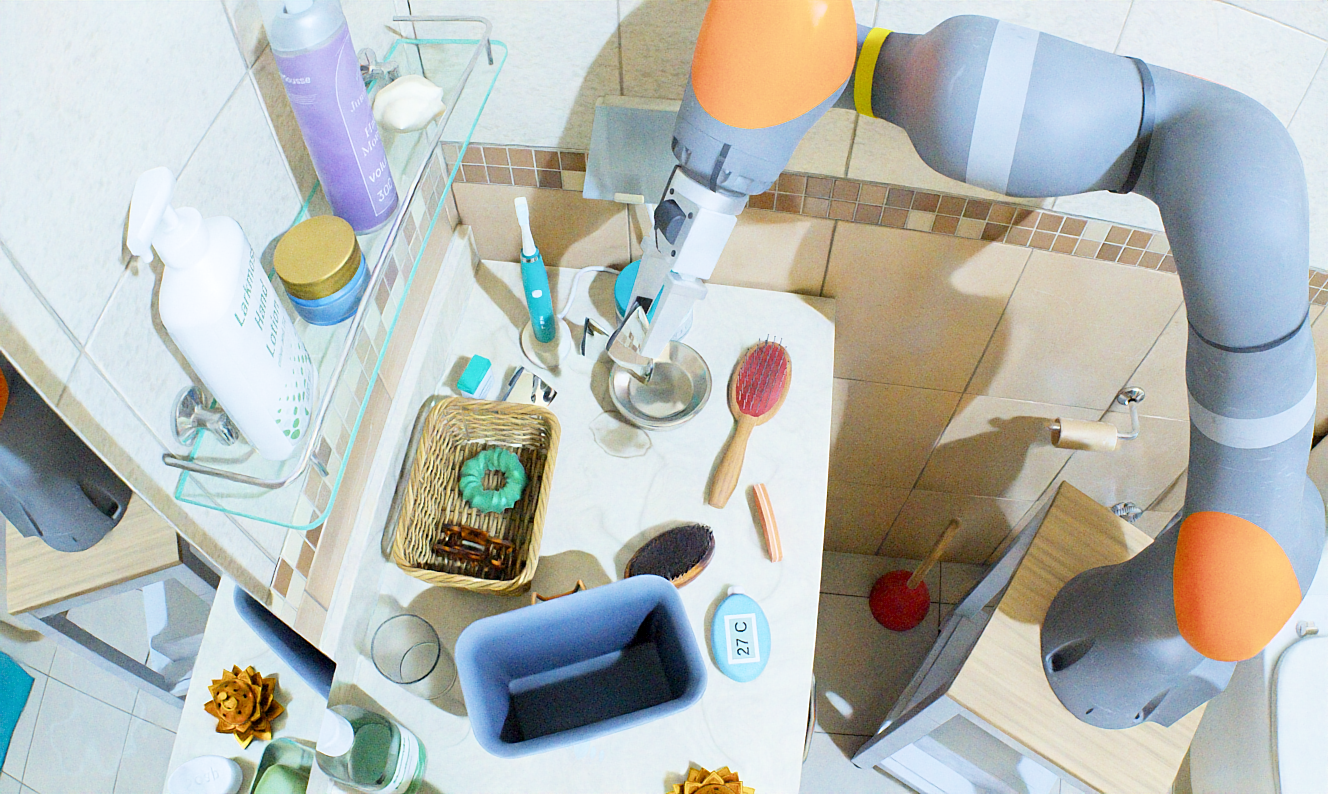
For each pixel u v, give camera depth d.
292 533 0.733
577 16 0.825
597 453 1.002
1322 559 1.132
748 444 1.006
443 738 0.817
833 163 0.939
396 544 0.862
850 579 1.792
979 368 1.206
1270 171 0.464
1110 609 0.916
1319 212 0.816
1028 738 0.974
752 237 1.061
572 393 1.047
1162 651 0.839
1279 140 0.480
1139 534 1.125
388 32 0.800
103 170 0.426
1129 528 1.131
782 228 1.039
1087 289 1.027
